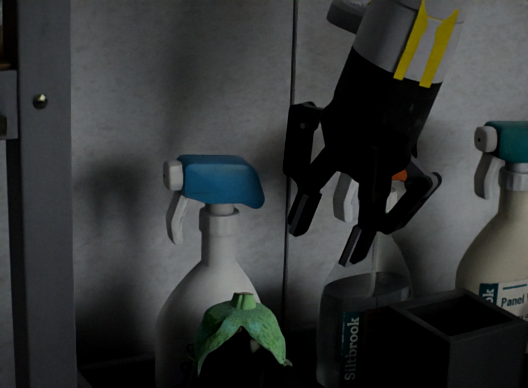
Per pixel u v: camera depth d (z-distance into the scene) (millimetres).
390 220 973
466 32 1283
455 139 1317
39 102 660
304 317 1294
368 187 973
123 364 1148
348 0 996
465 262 1220
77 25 1086
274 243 1249
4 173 1095
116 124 1131
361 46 938
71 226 693
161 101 1145
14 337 725
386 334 1121
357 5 994
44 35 653
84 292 1166
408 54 917
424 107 947
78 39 1090
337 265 1294
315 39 1202
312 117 1004
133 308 1196
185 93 1154
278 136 1215
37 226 683
